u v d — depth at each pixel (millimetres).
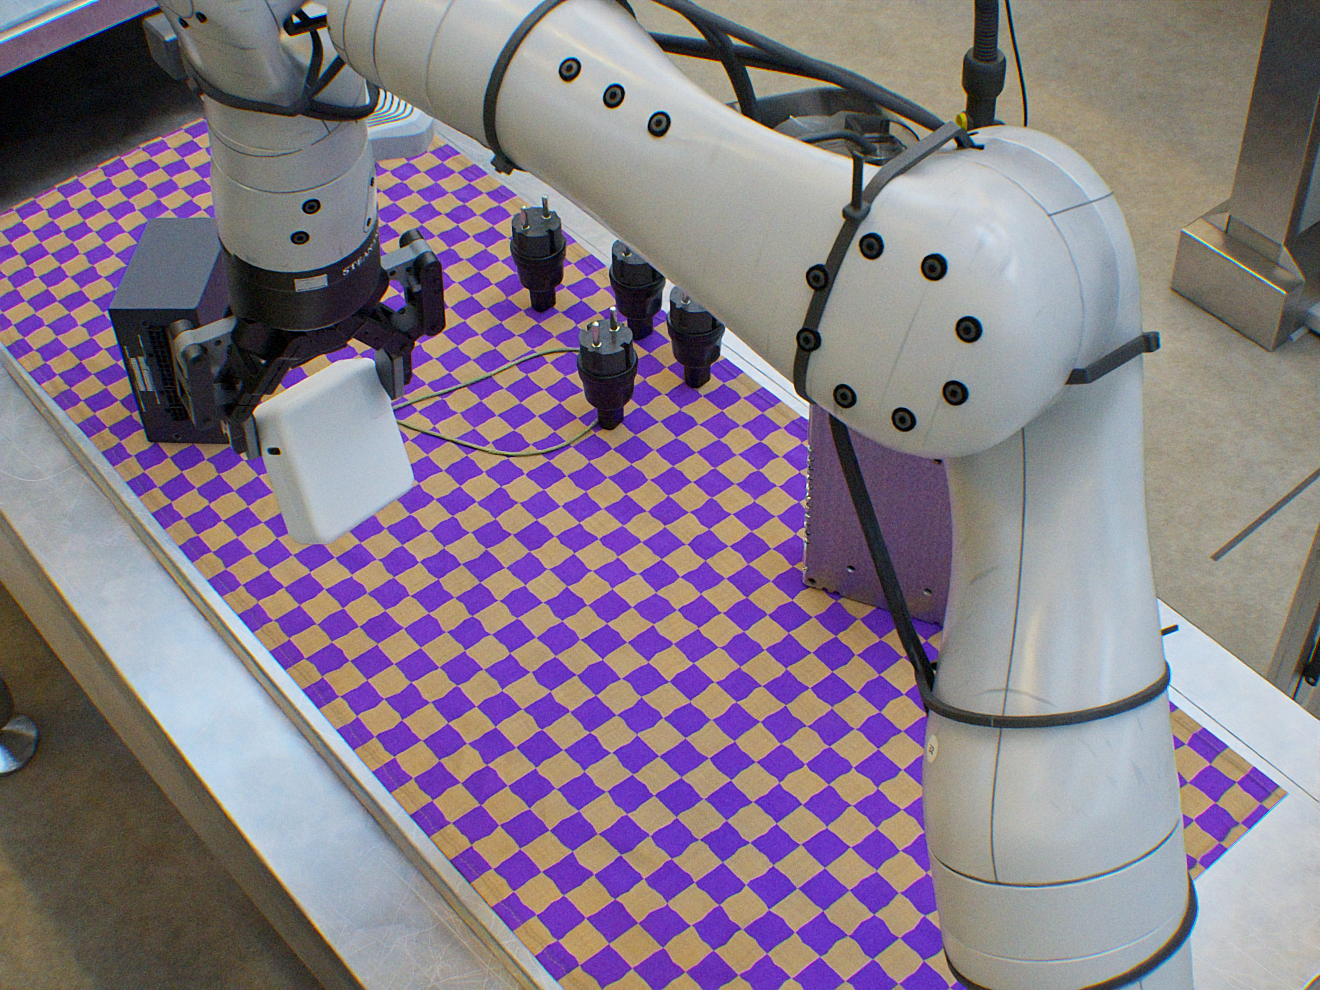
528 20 578
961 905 603
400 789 1033
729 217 539
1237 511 2345
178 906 1963
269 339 850
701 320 1209
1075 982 589
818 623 1113
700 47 607
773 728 1056
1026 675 584
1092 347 539
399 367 927
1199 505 2354
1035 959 590
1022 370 504
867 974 940
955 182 511
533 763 1044
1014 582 593
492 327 1320
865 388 529
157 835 2031
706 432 1235
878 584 1103
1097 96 3047
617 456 1221
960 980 622
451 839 1008
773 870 988
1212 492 2371
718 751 1047
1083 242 526
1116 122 2990
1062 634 583
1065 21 3227
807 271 523
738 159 534
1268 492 2368
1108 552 583
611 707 1072
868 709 1065
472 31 587
